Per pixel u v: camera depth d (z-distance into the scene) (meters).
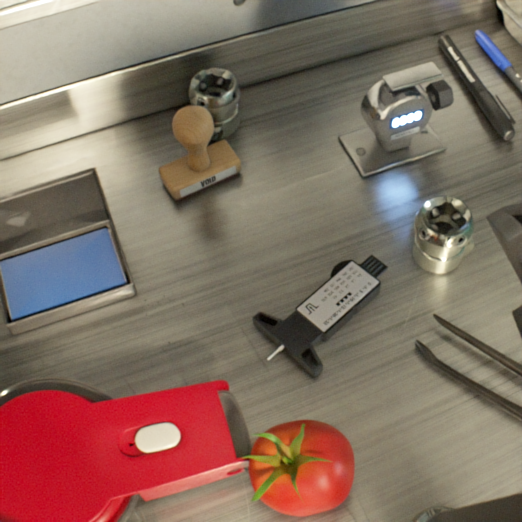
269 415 0.465
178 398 0.435
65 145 0.614
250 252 0.554
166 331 0.502
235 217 0.576
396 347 0.508
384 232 0.576
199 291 0.527
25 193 0.569
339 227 0.577
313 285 0.539
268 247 0.559
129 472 0.397
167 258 0.544
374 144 0.634
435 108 0.623
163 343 0.495
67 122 0.604
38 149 0.608
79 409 0.421
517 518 0.193
